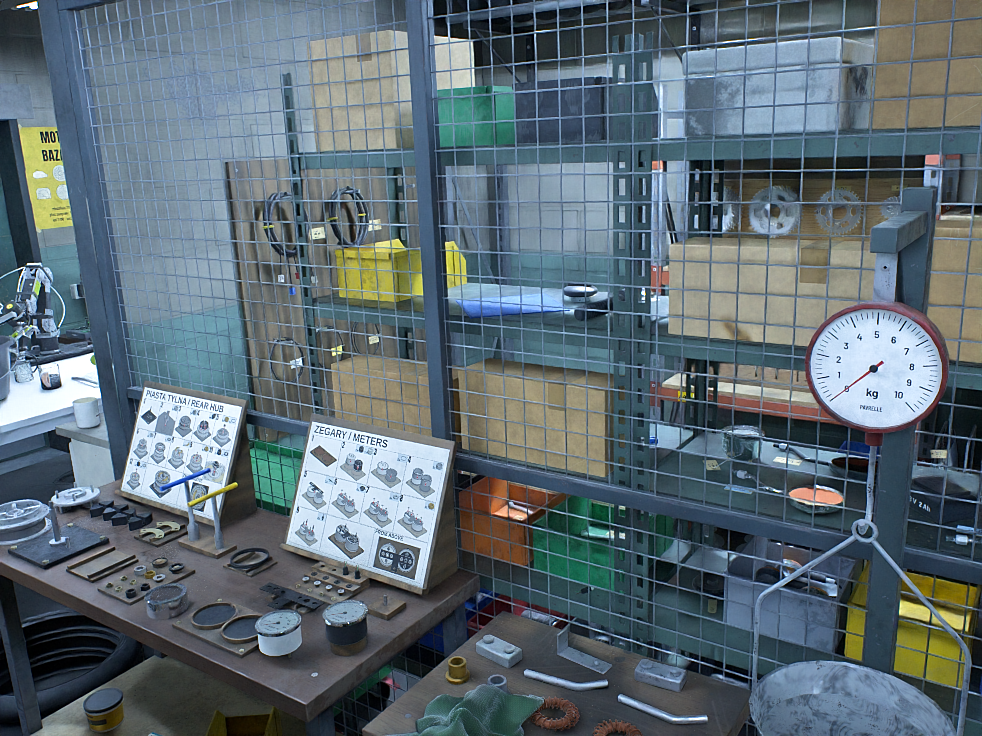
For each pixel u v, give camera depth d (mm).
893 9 1288
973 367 1319
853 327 1032
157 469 2348
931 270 1333
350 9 3215
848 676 1295
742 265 1498
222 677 1625
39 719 2375
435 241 1776
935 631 1512
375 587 1880
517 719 1481
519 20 3453
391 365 2102
